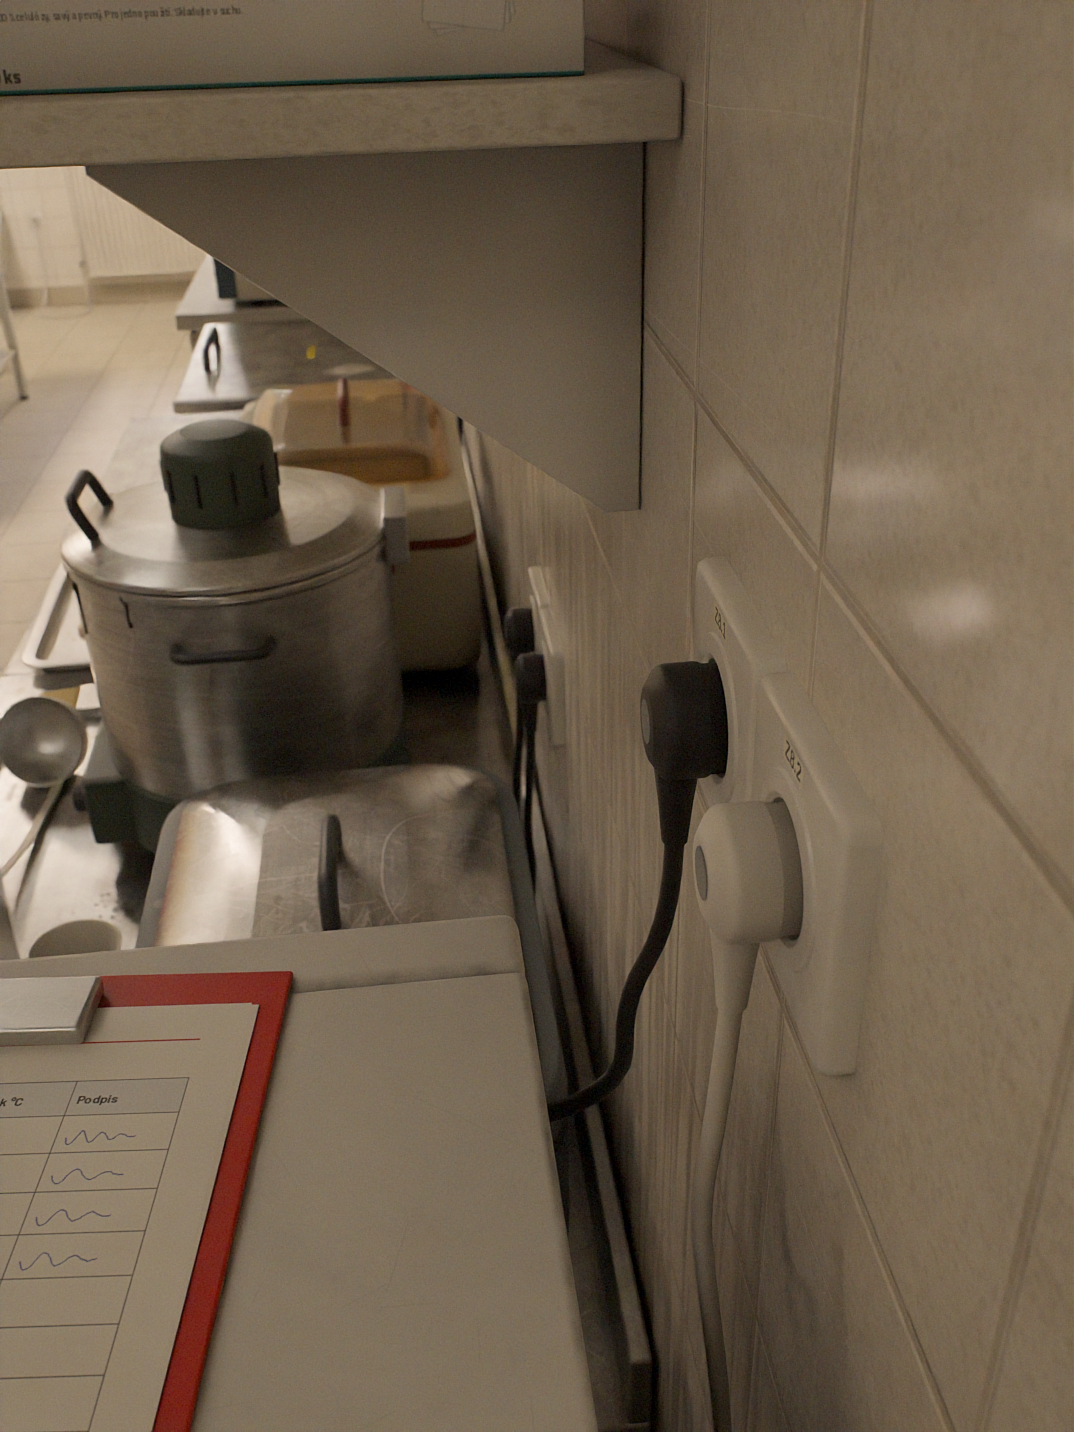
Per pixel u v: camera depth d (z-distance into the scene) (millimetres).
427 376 562
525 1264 376
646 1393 779
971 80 235
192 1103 426
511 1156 409
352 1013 466
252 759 1194
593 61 515
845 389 314
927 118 255
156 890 956
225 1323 362
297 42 449
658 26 487
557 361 565
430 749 1467
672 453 524
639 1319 787
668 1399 744
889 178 277
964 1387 289
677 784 440
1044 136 211
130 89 452
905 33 262
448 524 1497
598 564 758
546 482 1005
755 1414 511
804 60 325
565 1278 372
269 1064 442
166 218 520
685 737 418
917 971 297
